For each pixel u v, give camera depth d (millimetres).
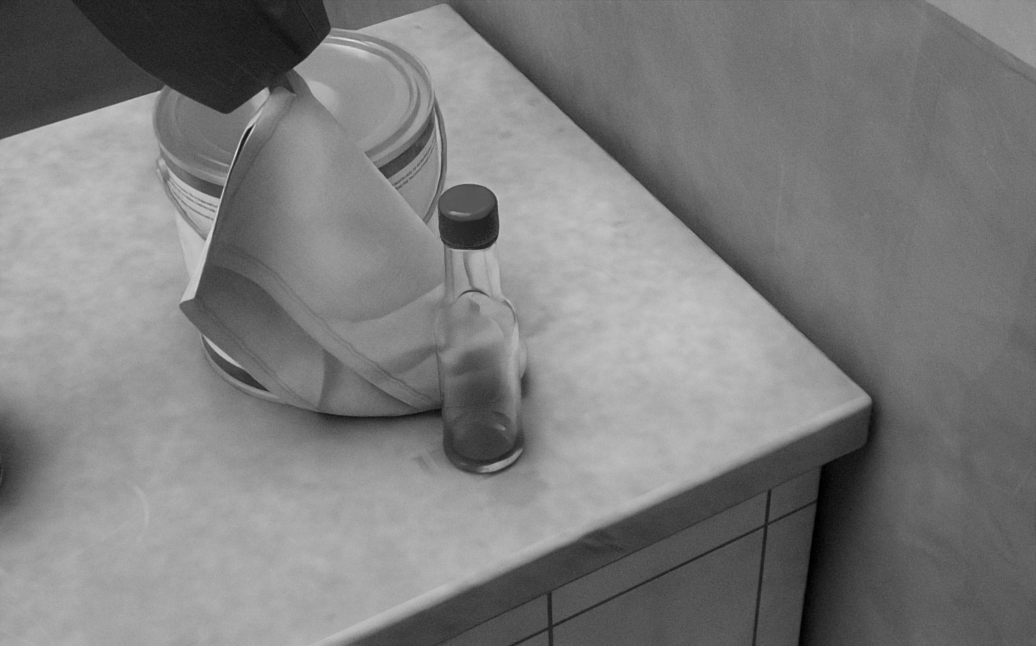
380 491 839
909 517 903
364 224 779
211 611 782
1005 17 690
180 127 835
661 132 1007
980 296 774
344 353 823
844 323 893
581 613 910
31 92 1827
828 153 848
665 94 985
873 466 919
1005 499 814
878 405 891
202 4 692
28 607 788
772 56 863
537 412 880
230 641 768
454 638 862
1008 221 736
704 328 928
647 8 967
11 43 1781
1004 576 839
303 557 806
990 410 799
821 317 912
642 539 843
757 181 923
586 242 994
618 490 833
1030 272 735
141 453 867
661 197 1038
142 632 774
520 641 896
